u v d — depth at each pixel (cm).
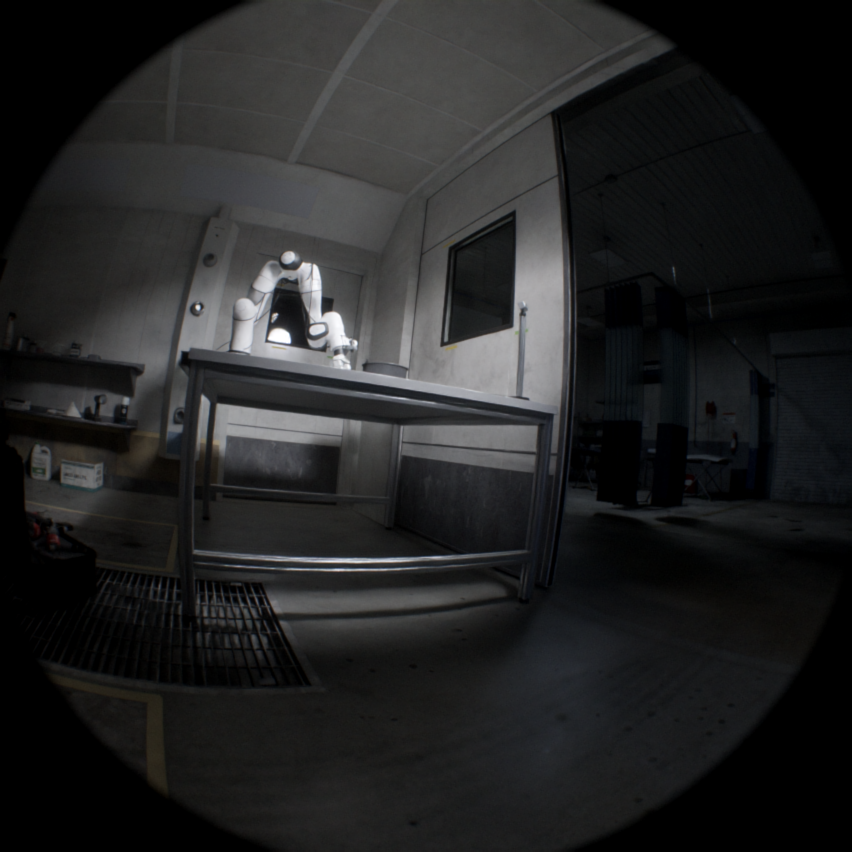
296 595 138.5
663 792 37.4
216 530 207.3
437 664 99.6
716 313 768.7
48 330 213.2
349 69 171.6
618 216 514.8
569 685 86.4
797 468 566.7
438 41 146.7
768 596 125.5
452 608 144.4
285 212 304.3
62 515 149.1
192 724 52.9
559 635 120.0
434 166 277.6
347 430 351.2
